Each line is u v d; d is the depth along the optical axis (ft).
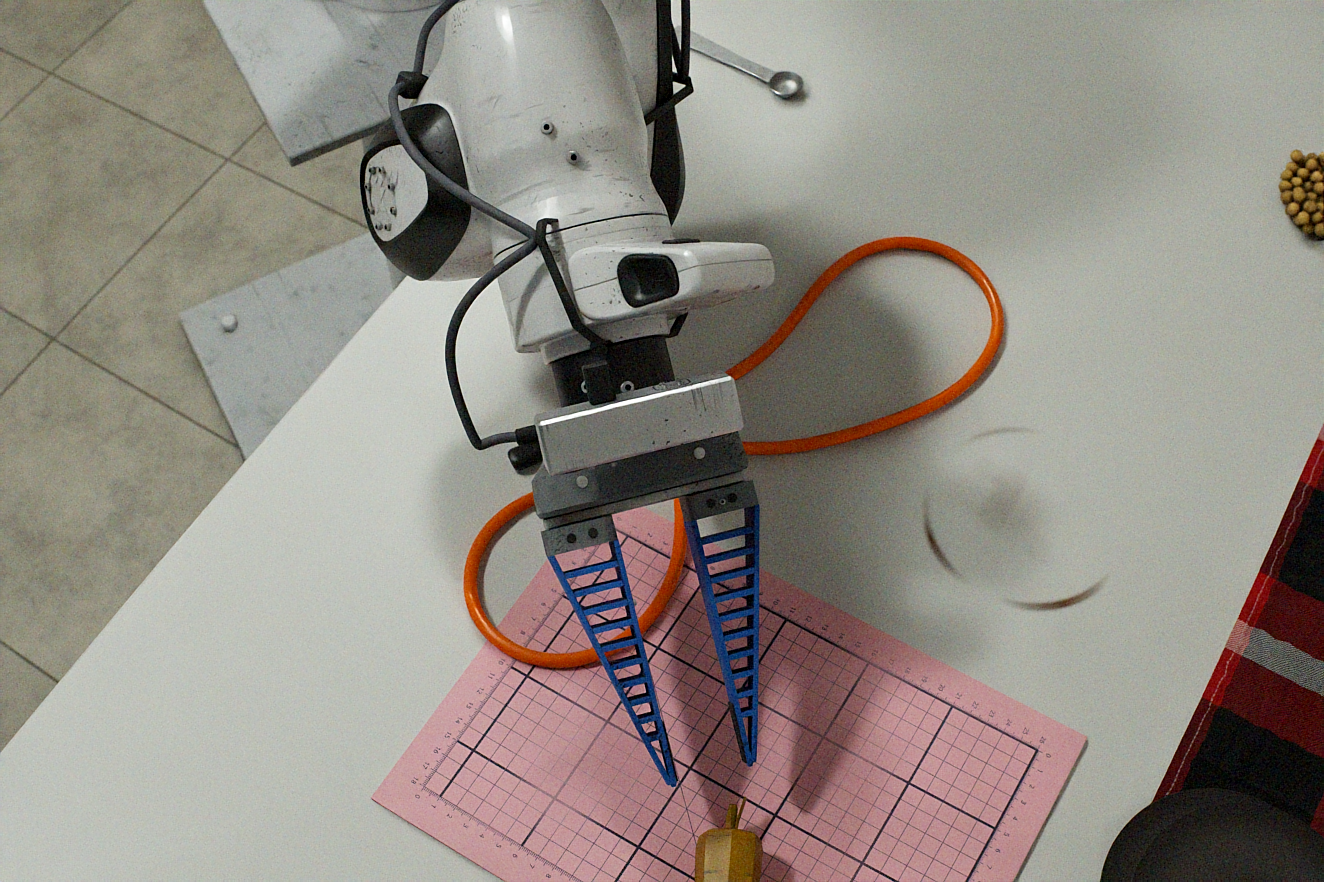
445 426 3.212
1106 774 2.796
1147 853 2.683
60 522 5.895
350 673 2.921
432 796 2.781
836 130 3.638
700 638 2.944
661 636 2.947
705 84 3.720
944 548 3.051
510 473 3.151
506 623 2.963
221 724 2.865
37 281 6.528
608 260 2.526
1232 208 3.510
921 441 3.182
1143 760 2.809
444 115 2.695
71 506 5.933
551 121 2.562
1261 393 3.237
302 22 4.371
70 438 6.100
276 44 4.325
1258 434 3.182
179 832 2.752
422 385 3.266
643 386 2.609
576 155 2.561
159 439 6.094
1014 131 3.636
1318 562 3.017
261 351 6.263
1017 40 3.800
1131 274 3.408
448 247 2.765
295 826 2.760
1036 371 3.271
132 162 6.882
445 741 2.837
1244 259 3.430
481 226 2.711
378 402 3.245
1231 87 3.719
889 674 2.899
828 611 2.970
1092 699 2.876
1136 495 3.108
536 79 2.565
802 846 2.726
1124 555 3.036
